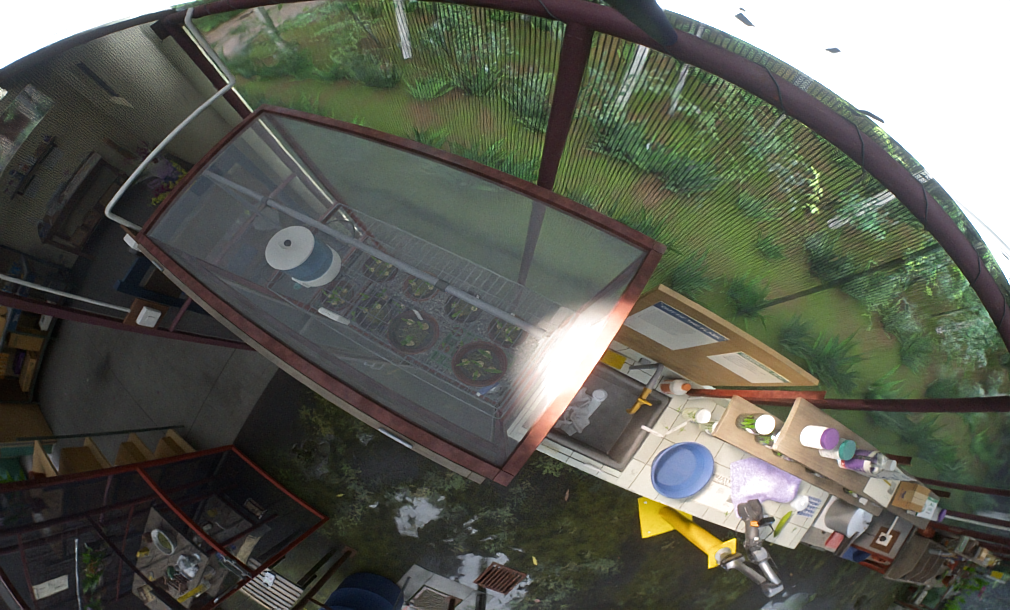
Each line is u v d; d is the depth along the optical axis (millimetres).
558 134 486
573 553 1974
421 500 2069
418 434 505
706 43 220
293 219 1597
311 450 2134
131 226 635
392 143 624
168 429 1986
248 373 2245
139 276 942
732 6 134
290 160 1256
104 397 2172
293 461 2113
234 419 2169
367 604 1519
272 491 1921
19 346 1735
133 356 2265
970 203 146
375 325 1491
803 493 1256
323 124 648
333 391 519
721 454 1324
